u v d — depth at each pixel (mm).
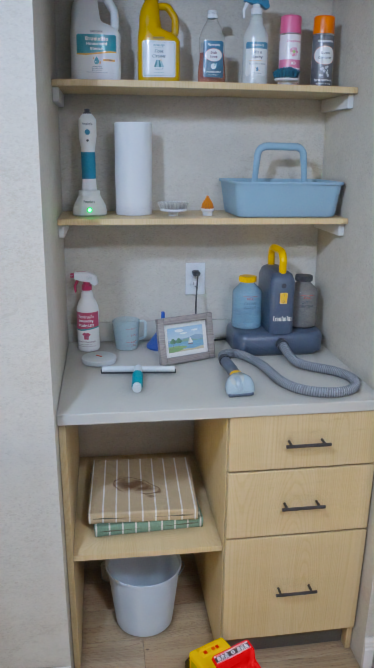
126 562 2137
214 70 1811
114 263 2112
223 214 1964
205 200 1913
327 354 2059
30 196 1342
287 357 1934
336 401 1669
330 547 1813
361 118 1776
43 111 1441
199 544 1798
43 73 1457
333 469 1733
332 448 1712
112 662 1904
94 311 2026
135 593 1929
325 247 2111
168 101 1980
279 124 2049
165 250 2123
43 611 1666
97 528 1813
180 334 1954
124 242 2096
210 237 2131
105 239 2084
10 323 1419
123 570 2133
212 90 1786
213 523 1902
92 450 2308
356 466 1741
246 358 1961
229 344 2096
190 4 1902
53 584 1644
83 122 1806
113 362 1942
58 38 1880
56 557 1620
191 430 2339
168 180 2055
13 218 1351
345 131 1898
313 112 2052
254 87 1747
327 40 1821
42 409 1492
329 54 1836
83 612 2117
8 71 1262
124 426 2297
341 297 1981
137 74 1943
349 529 1812
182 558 2415
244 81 1822
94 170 1862
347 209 1907
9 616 1656
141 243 2105
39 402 1486
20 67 1263
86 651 1946
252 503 1730
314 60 1851
